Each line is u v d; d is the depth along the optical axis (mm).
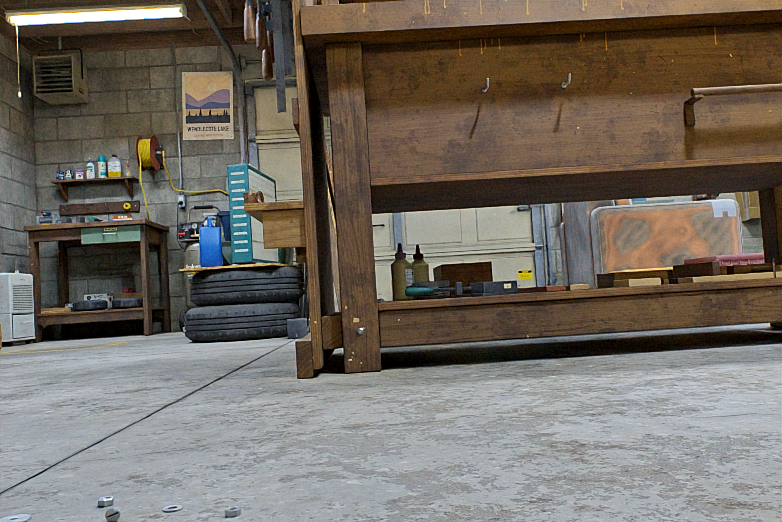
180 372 2006
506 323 1712
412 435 890
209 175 6103
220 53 6163
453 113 1745
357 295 1692
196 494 672
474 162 1741
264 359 2290
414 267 2177
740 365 1379
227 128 6123
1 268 5414
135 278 6048
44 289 6021
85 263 6040
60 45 5868
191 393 1510
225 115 6128
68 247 5995
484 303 1709
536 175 1743
